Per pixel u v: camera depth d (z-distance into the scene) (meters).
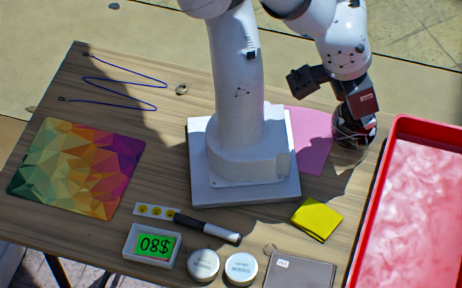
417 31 2.676
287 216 1.541
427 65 2.609
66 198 1.574
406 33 2.673
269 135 1.524
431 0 2.744
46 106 1.693
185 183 1.586
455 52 2.625
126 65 1.742
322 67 1.411
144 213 1.554
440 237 1.505
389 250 1.494
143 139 1.643
